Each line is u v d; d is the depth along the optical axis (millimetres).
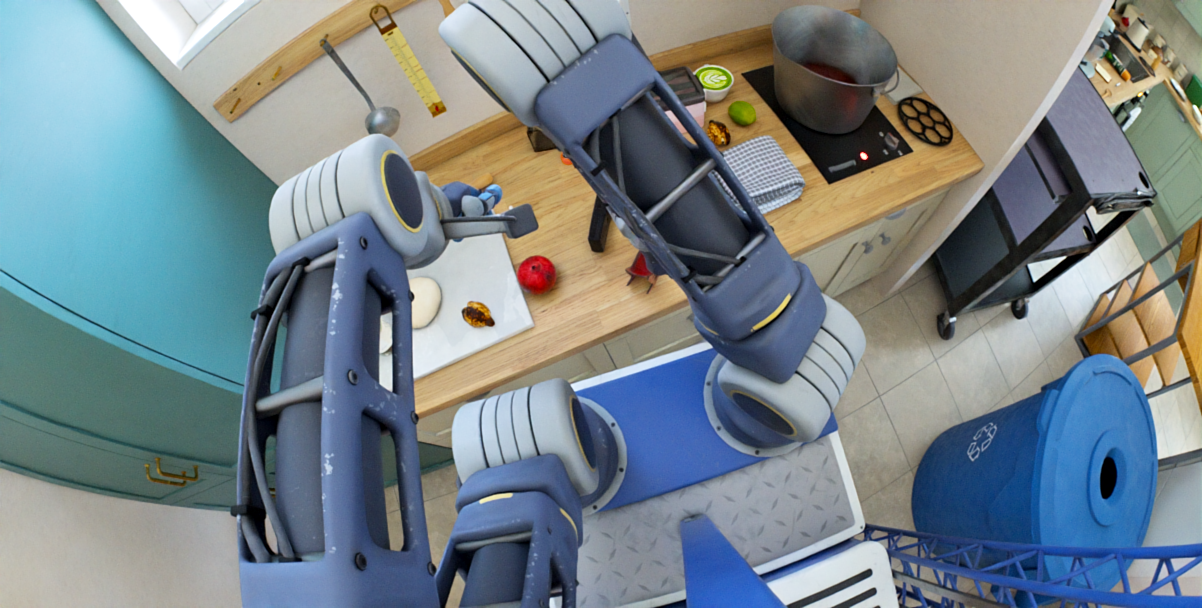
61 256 272
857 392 1632
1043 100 614
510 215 272
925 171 924
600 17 236
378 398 159
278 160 877
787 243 913
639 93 270
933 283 1720
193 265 577
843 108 878
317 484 130
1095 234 989
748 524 549
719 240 318
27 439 328
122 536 711
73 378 345
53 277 255
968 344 1601
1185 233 746
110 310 363
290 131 831
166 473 669
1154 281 1021
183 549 958
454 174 1105
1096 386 700
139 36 407
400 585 126
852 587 445
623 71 255
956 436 1298
